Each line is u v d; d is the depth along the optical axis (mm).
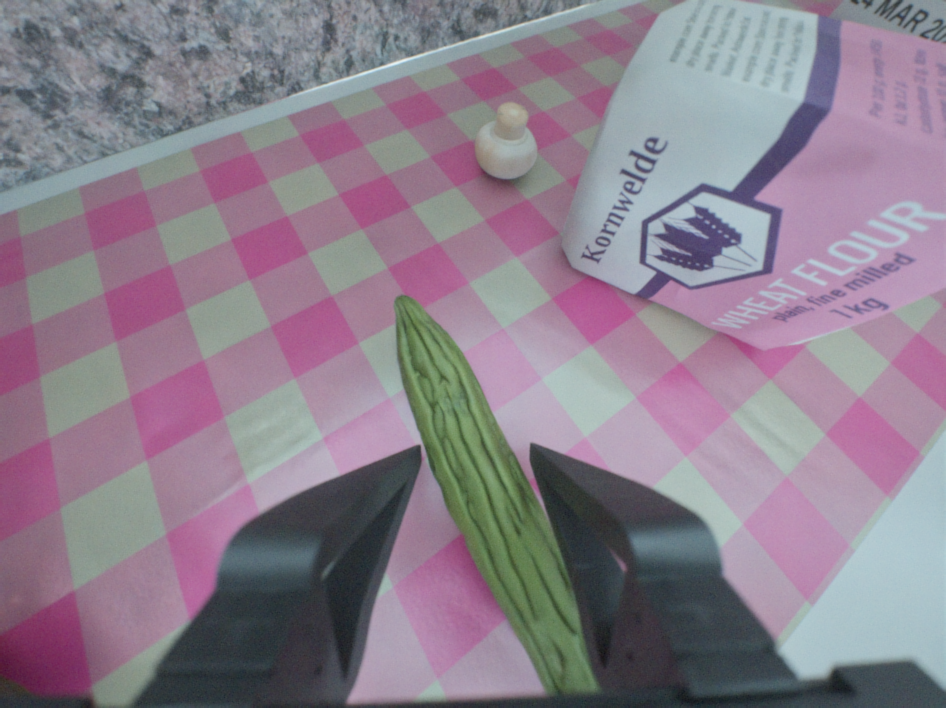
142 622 121
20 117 184
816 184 98
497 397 163
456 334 176
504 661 122
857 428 165
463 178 224
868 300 118
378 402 159
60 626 120
